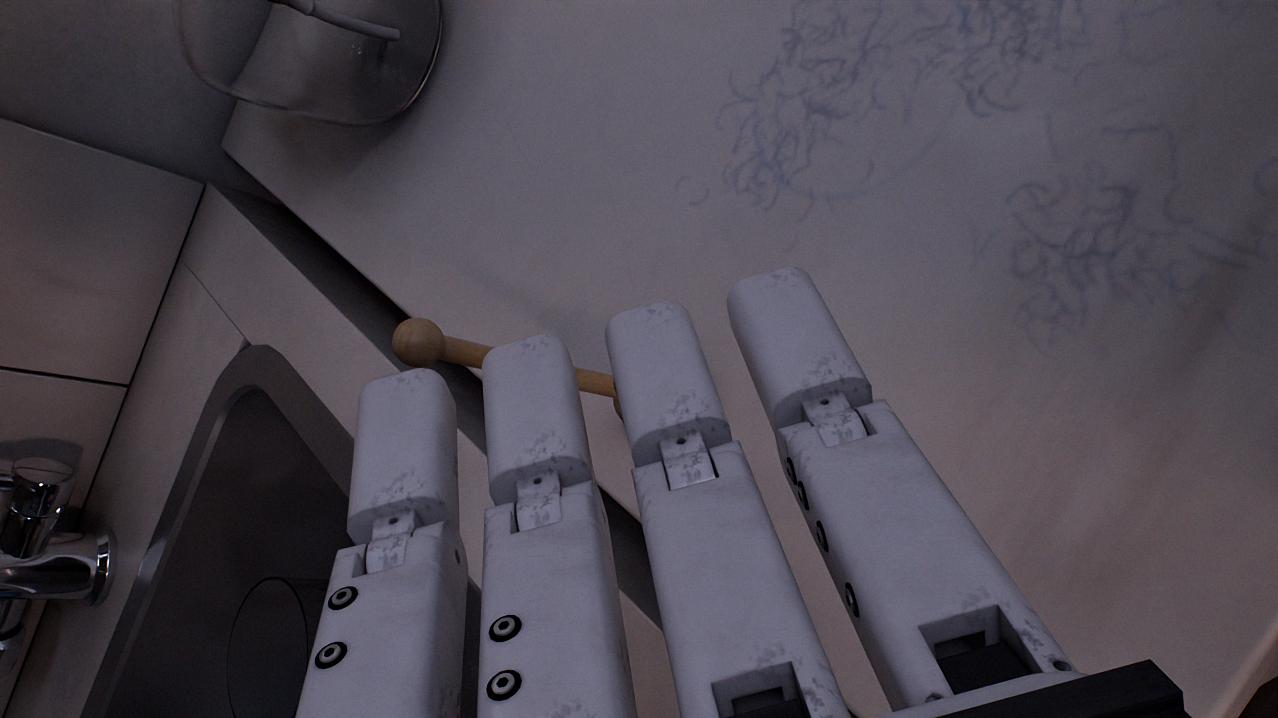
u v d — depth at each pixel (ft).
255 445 1.773
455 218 1.319
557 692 0.289
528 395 0.432
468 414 1.311
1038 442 0.739
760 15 1.006
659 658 0.951
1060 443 0.728
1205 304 0.678
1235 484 0.647
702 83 1.046
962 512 0.320
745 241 0.968
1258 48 0.683
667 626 0.307
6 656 1.853
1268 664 0.670
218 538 1.816
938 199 0.831
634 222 1.080
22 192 1.718
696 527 0.341
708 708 0.271
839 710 0.263
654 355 0.435
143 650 1.825
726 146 1.007
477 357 0.761
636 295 1.059
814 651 0.282
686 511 0.350
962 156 0.823
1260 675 0.670
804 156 0.936
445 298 1.303
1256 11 0.688
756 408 0.924
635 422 0.408
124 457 1.972
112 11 1.706
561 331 1.132
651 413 0.406
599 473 1.051
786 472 0.400
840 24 0.934
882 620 0.287
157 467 1.852
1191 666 0.647
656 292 1.039
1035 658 0.260
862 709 0.799
